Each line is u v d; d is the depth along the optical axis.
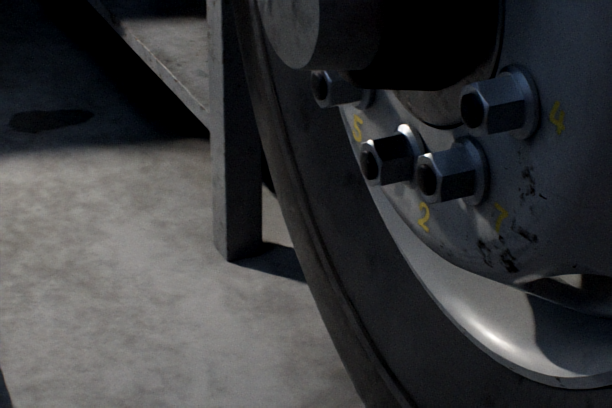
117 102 2.445
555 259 1.043
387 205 1.342
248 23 1.488
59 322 1.895
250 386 1.781
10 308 1.922
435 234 1.154
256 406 1.747
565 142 0.971
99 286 1.968
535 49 0.980
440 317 1.285
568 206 0.996
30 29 2.703
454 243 1.131
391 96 1.176
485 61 1.033
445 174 1.054
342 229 1.397
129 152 2.294
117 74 2.538
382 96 1.190
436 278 1.288
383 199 1.345
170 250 2.047
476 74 1.047
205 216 2.127
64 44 2.646
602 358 1.082
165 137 2.338
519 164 1.025
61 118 2.393
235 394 1.767
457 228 1.120
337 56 1.042
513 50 1.004
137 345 1.852
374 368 1.372
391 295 1.341
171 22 2.287
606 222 0.997
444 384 1.272
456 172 1.057
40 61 2.583
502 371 1.207
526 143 1.012
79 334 1.872
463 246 1.120
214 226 2.038
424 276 1.297
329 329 1.475
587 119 0.953
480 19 1.028
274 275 1.993
